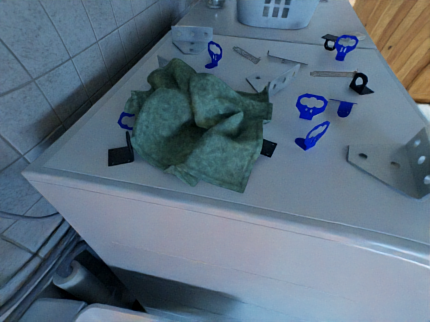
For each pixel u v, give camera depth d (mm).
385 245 313
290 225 327
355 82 570
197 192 353
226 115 424
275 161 404
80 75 597
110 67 708
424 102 2859
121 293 1070
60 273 596
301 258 391
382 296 418
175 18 1141
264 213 335
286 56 709
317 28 896
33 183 391
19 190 497
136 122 403
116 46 720
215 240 413
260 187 364
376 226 326
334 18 980
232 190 357
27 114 482
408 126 484
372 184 376
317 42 799
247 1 834
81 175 372
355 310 499
